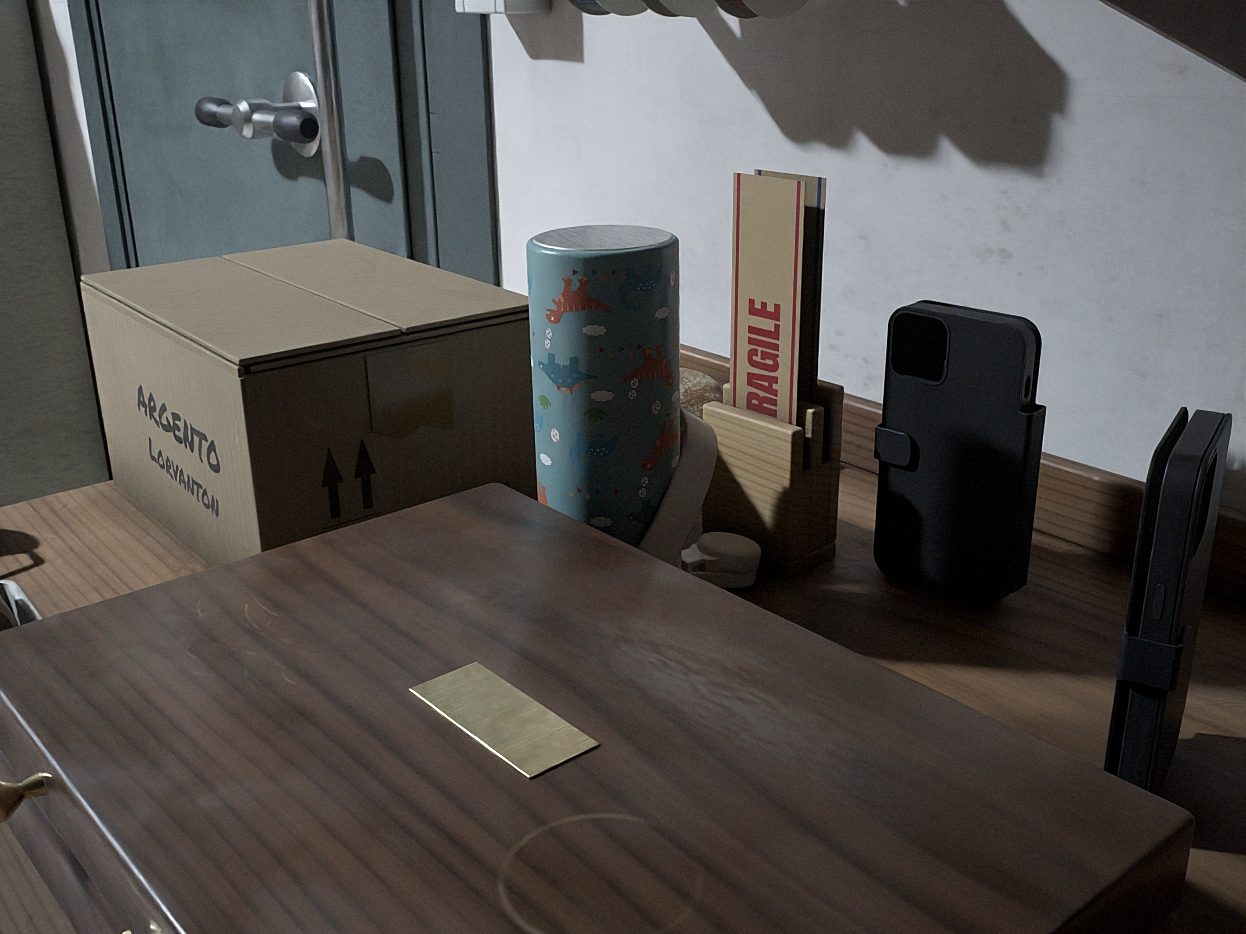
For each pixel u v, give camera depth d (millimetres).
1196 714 558
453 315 678
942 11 739
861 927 327
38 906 452
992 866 348
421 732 414
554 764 395
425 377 668
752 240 660
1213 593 665
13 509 795
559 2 1008
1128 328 696
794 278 645
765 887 341
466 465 701
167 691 440
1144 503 436
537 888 342
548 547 547
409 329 657
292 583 518
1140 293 686
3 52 1999
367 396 651
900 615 648
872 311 834
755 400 688
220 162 1597
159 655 464
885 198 804
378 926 329
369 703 431
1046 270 727
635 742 407
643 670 449
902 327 652
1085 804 373
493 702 429
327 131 1219
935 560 663
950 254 776
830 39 807
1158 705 458
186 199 1716
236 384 611
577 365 583
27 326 2134
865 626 637
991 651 612
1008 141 726
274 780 390
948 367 626
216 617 491
